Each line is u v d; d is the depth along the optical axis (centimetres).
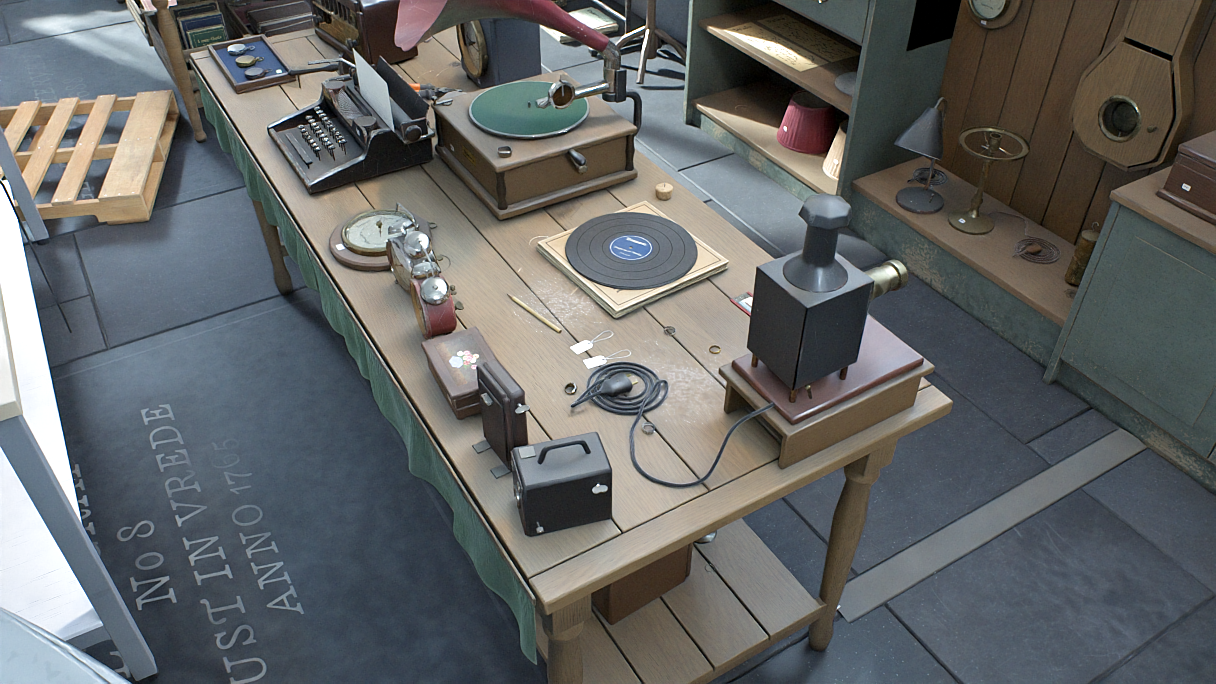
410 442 161.7
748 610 193.2
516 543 134.4
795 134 349.4
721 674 188.5
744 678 202.2
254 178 226.0
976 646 208.3
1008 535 231.2
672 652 185.4
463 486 143.2
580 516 135.1
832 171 336.8
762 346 140.9
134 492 240.1
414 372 161.3
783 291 131.6
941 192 314.7
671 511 138.8
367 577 221.1
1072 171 284.1
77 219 333.7
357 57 207.3
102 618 184.6
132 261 315.0
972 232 295.6
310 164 209.7
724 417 153.5
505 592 145.2
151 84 413.7
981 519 234.1
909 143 282.1
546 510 132.3
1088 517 235.5
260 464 247.4
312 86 242.6
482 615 213.6
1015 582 220.9
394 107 201.9
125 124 386.2
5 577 192.6
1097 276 245.6
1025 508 236.9
